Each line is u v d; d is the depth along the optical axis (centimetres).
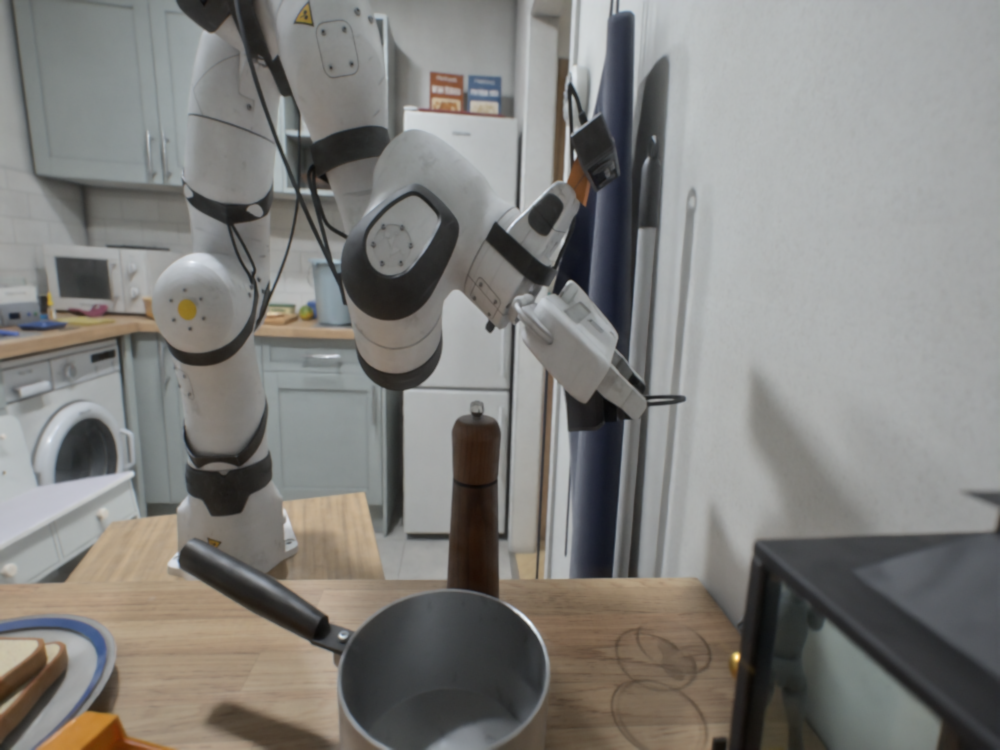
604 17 101.9
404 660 38.3
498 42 282.4
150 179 248.7
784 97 44.1
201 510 71.1
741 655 21.0
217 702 38.4
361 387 250.3
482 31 280.7
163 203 280.3
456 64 282.4
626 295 74.1
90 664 39.5
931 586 16.2
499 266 45.1
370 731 36.0
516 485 250.4
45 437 188.2
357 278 41.7
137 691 39.1
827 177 38.8
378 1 273.6
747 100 49.9
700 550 57.8
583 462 78.9
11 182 233.8
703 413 57.7
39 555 136.4
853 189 36.2
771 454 45.0
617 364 52.2
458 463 44.9
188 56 241.9
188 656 42.6
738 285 50.9
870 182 34.7
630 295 75.8
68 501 149.4
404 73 280.8
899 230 32.4
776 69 45.4
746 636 20.6
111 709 37.5
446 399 250.5
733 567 50.8
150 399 242.2
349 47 48.6
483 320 245.5
